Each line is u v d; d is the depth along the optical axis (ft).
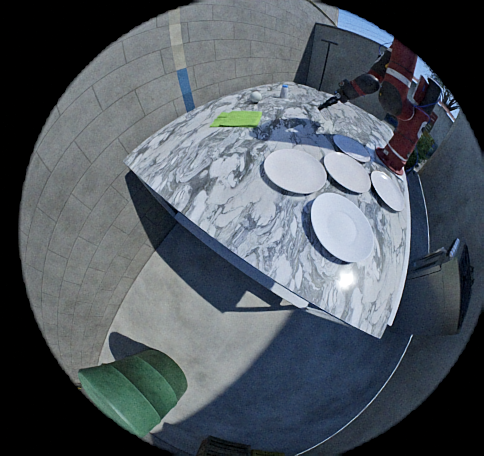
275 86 3.038
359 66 2.324
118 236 2.470
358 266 1.054
